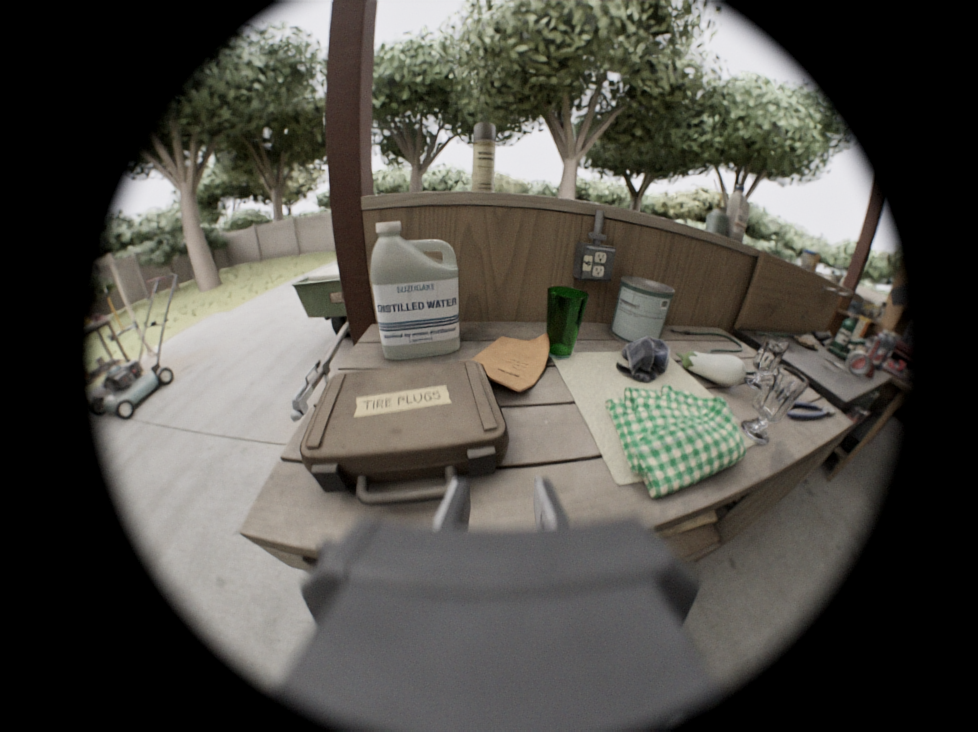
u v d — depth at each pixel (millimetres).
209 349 2061
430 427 295
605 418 399
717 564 710
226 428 1197
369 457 250
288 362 1969
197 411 1254
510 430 376
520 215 626
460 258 670
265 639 406
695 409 358
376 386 355
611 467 313
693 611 573
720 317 865
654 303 574
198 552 551
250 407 1409
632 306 609
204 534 627
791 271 733
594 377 504
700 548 642
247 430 1227
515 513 259
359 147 487
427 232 623
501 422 307
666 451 290
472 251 664
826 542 596
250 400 1471
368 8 297
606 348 625
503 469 315
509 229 643
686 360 528
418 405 326
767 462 287
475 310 752
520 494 282
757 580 593
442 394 350
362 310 712
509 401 435
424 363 527
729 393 461
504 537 63
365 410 308
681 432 302
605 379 499
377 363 517
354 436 269
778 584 541
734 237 729
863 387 465
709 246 705
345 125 448
